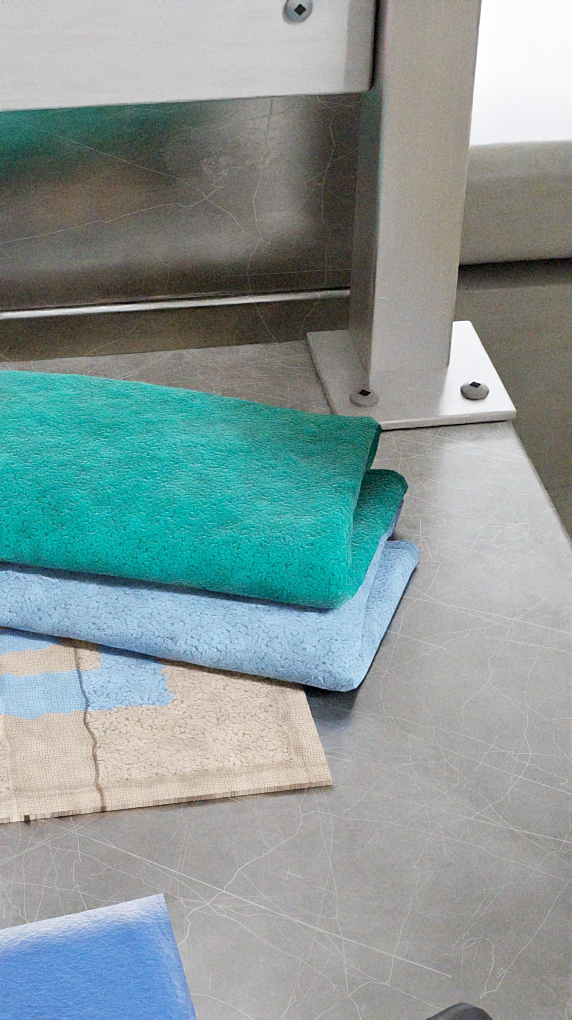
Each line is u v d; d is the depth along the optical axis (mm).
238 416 599
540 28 956
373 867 489
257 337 728
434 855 493
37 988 451
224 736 523
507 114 875
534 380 912
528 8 977
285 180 693
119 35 595
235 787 508
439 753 523
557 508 959
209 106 671
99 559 546
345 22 606
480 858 492
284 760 516
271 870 487
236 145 681
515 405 918
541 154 849
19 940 463
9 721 526
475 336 691
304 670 532
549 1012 454
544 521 609
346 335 689
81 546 547
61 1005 447
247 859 490
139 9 592
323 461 575
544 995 458
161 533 546
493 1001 456
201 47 602
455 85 612
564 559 594
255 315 723
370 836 498
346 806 506
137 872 485
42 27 589
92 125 667
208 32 600
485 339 893
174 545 543
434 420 649
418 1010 453
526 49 935
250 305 720
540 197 855
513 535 603
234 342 728
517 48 936
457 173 631
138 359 680
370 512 579
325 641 534
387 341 663
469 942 470
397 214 635
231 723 527
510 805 508
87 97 605
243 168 687
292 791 510
